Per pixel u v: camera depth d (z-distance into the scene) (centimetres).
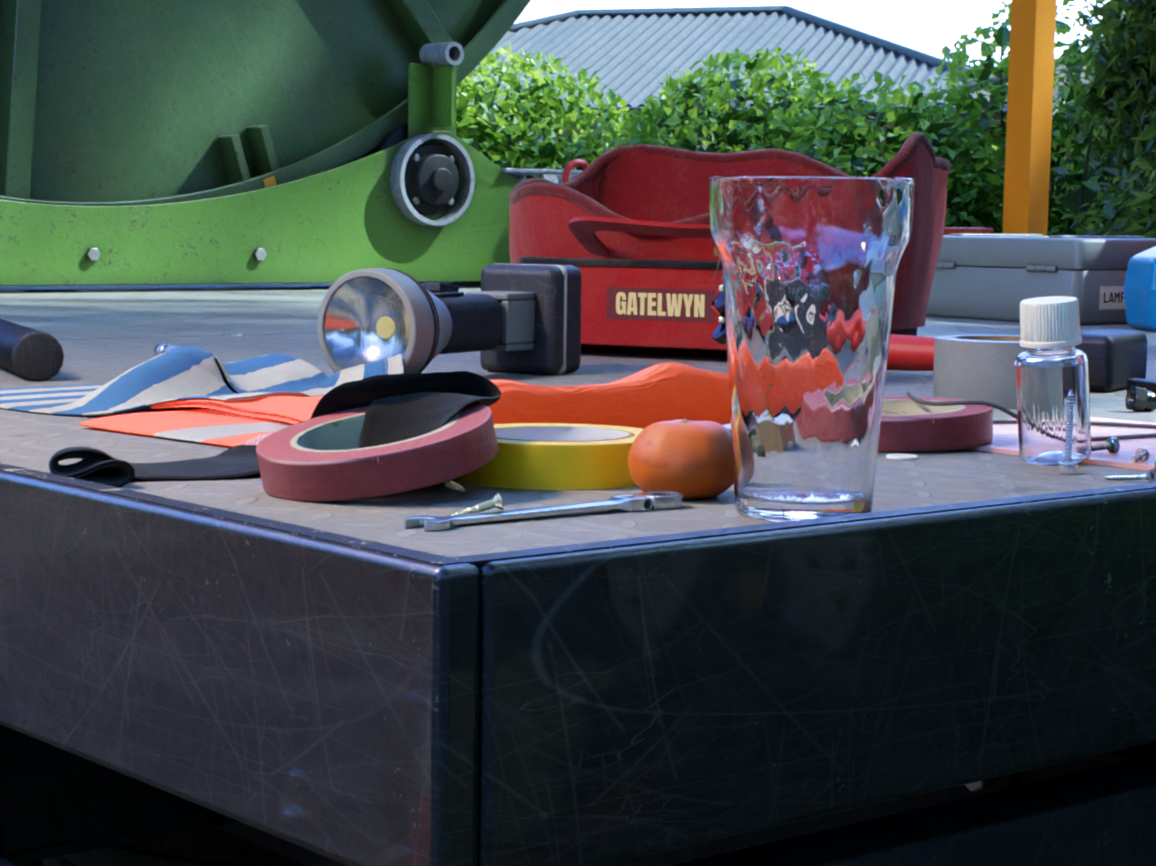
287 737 86.9
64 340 227.4
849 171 1160.5
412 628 80.1
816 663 91.1
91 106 360.7
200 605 91.5
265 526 88.1
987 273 300.3
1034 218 353.4
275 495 106.3
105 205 356.4
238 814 90.1
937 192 217.9
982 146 1204.7
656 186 237.7
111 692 97.8
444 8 402.5
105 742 98.5
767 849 106.3
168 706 94.0
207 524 90.8
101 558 97.8
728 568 87.5
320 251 378.3
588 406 130.0
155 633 94.5
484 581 80.1
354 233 382.2
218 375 158.3
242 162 373.6
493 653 80.5
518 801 81.8
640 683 85.1
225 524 89.9
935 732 96.1
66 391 162.6
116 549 96.7
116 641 97.2
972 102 1218.2
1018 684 99.4
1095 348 176.8
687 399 136.6
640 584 84.6
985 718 98.1
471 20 406.5
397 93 397.7
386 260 386.9
